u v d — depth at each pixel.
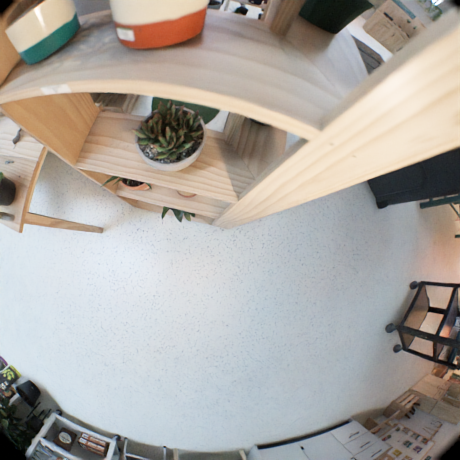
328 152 0.186
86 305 0.952
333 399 1.253
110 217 1.049
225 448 0.980
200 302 1.118
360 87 0.101
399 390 1.538
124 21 0.085
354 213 1.430
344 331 1.321
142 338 1.013
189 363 1.056
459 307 1.041
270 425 1.101
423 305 1.395
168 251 1.110
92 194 1.032
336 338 1.299
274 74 0.154
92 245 1.006
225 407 1.056
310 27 0.190
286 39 0.169
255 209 0.528
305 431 1.157
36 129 0.218
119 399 0.889
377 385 1.402
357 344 1.346
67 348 0.859
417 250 1.660
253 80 0.148
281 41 0.166
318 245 1.322
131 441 0.801
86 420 0.735
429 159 0.808
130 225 1.074
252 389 1.117
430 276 1.743
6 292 0.742
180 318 1.082
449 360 1.823
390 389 1.472
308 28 0.187
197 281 1.128
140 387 0.952
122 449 0.737
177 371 1.031
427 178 0.895
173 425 0.942
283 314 1.220
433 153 0.110
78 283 0.956
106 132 0.434
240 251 1.200
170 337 1.054
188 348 1.068
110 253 1.030
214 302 1.136
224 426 1.026
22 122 0.170
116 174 0.435
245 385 1.111
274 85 0.152
